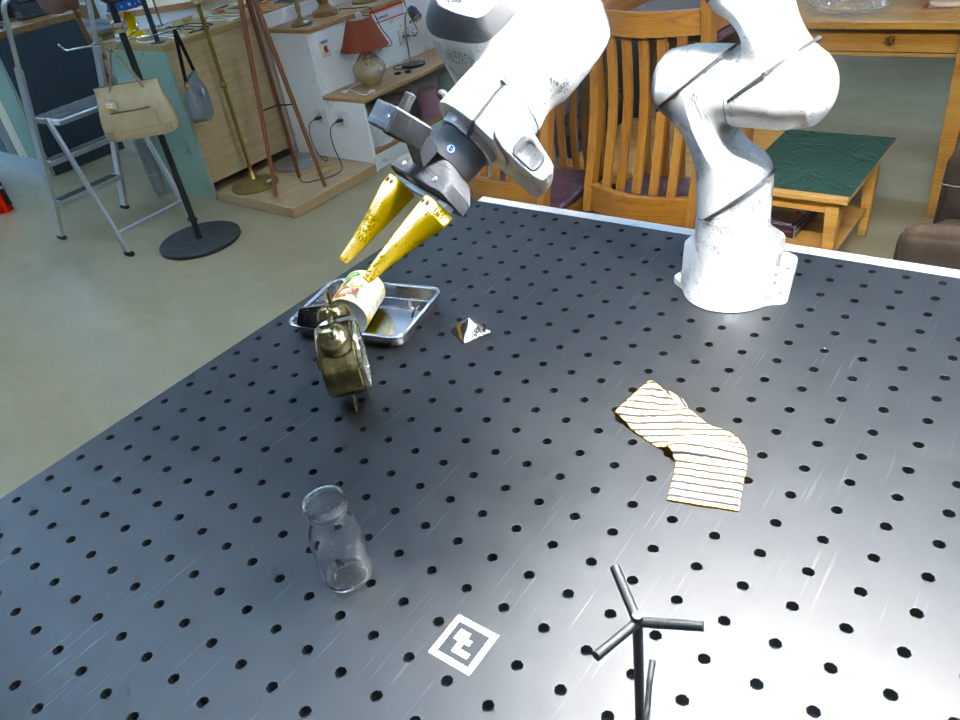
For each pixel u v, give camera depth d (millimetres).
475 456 1027
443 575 870
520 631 796
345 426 1121
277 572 910
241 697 780
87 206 4706
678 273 1324
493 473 995
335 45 4401
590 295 1325
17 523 1049
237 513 1003
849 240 3065
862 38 2941
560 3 709
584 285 1356
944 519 836
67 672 836
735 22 997
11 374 3144
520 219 1618
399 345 1279
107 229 4339
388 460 1046
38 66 5060
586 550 870
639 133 2311
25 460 2643
